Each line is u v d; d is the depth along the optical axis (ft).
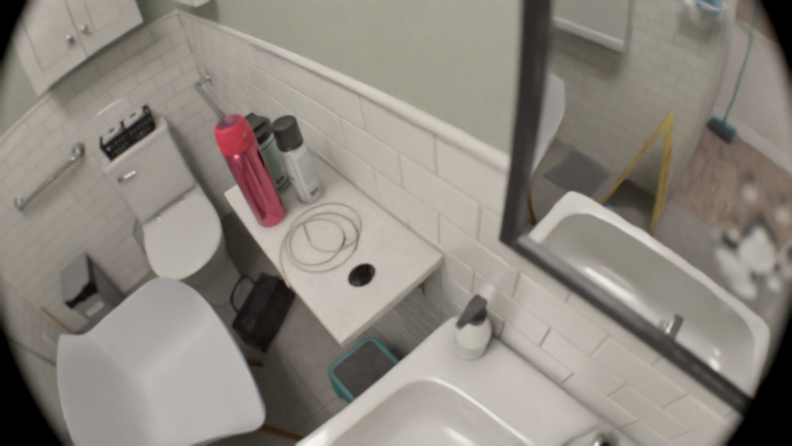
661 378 1.072
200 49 4.264
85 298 4.316
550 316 1.515
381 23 1.312
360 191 2.407
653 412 1.192
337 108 2.019
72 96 3.728
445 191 1.646
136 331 3.136
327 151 2.513
